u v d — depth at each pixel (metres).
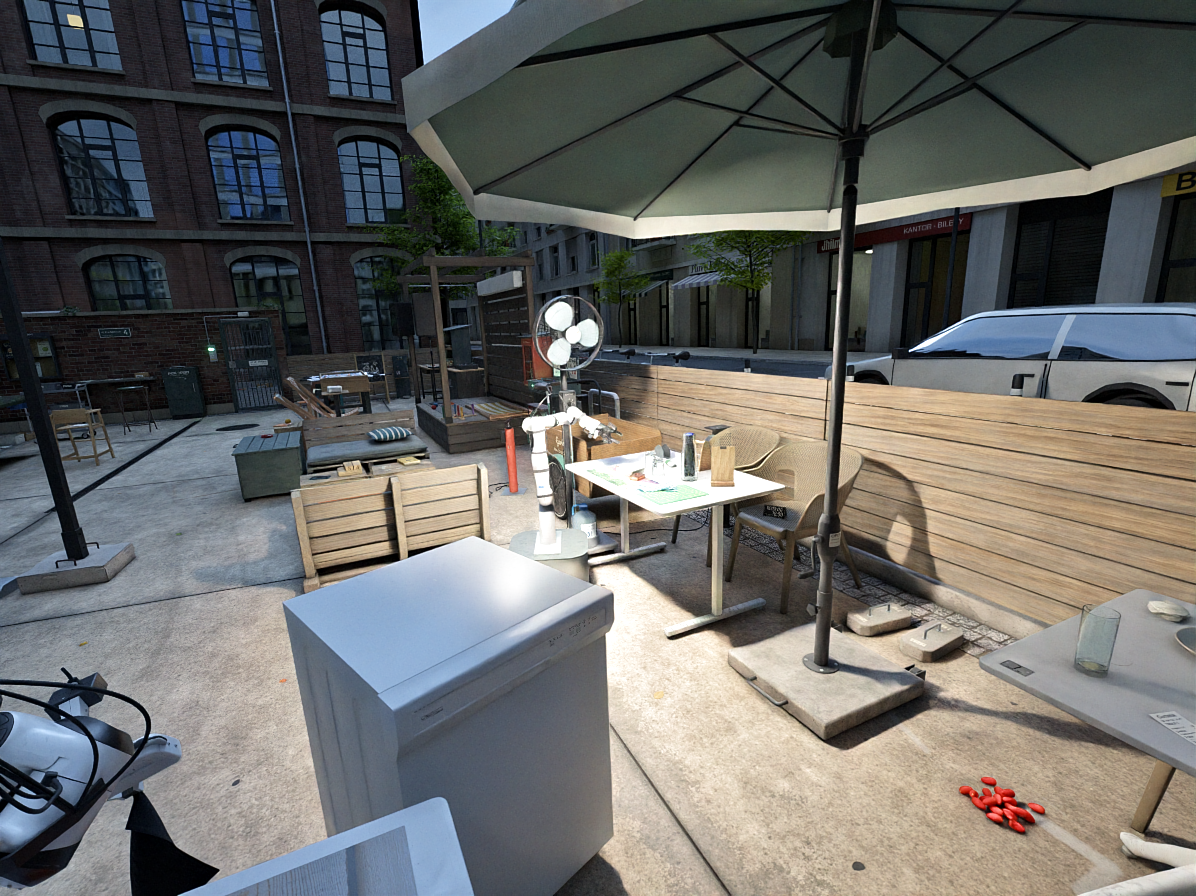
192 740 2.255
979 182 2.786
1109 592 2.330
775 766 1.988
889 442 3.152
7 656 2.938
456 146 1.862
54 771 0.712
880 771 1.945
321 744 1.507
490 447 7.396
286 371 12.572
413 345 9.017
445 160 1.839
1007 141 2.439
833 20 1.835
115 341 11.201
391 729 1.073
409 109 1.329
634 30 1.443
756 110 2.359
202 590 3.608
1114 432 2.240
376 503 3.631
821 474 3.294
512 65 1.087
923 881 1.566
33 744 0.723
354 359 12.458
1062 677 1.253
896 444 3.114
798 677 2.336
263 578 3.745
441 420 7.387
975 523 2.785
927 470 2.974
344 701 1.270
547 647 1.320
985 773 1.916
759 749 2.069
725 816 1.799
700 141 2.523
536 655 1.298
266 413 11.954
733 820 1.783
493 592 1.489
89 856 1.763
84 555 3.918
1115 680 1.235
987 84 2.116
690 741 2.124
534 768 1.387
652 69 1.771
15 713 0.738
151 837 0.964
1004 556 2.690
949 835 1.698
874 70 2.130
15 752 0.711
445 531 3.907
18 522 5.212
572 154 2.348
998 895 1.519
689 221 3.281
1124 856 1.609
